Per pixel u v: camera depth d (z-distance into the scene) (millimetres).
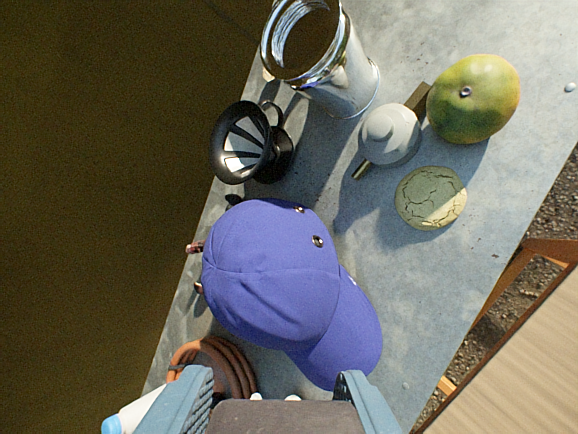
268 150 348
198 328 510
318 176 388
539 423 328
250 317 270
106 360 846
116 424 454
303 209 353
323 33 261
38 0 451
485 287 275
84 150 584
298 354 338
